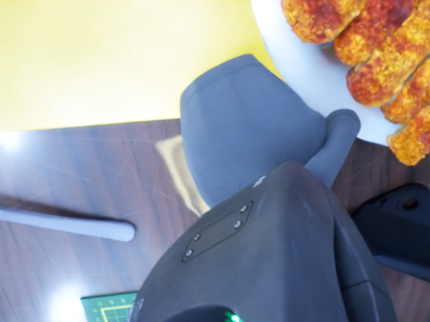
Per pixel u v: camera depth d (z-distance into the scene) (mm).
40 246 276
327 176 184
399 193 266
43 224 257
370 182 273
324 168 182
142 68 232
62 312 300
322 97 226
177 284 128
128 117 243
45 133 245
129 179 261
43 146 249
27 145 248
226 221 136
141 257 285
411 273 289
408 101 202
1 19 216
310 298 94
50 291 292
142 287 150
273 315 86
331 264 111
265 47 232
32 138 246
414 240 282
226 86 177
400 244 279
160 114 243
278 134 179
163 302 128
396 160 268
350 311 122
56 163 253
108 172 258
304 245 105
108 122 243
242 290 100
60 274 286
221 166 185
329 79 225
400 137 207
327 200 147
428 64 200
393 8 185
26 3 214
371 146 263
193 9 221
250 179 186
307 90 223
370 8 185
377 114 234
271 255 99
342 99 229
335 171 189
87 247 279
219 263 116
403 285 311
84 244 278
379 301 120
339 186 272
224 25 226
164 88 237
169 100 240
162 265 151
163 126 249
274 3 206
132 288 295
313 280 99
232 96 176
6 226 269
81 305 299
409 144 208
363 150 263
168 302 125
